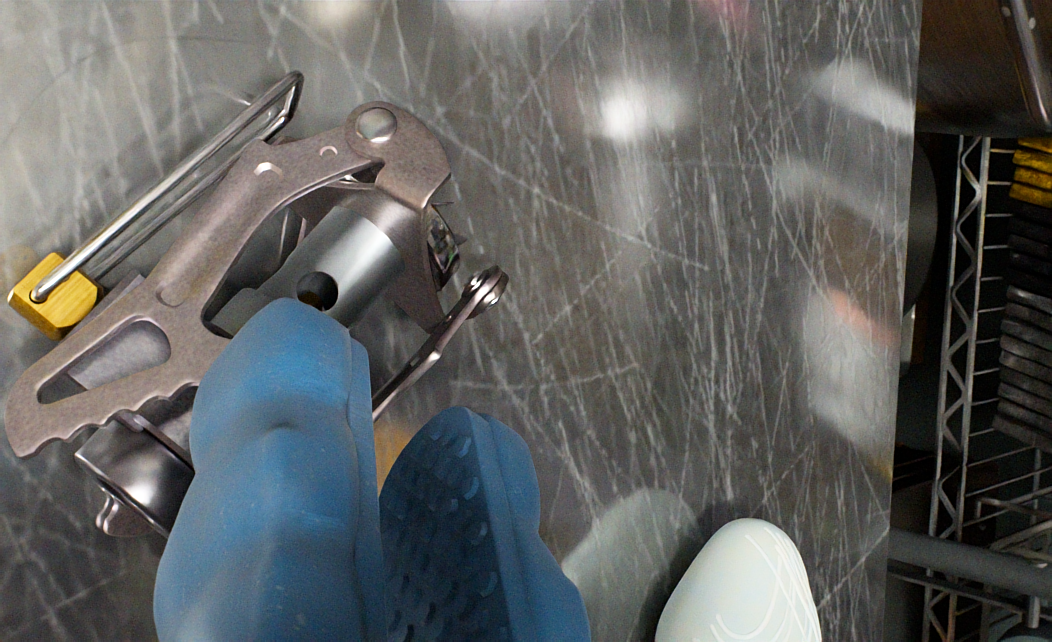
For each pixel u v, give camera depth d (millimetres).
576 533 252
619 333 254
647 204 255
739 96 271
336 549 108
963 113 531
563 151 236
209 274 157
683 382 270
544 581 130
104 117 174
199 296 155
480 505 138
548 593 129
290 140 191
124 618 186
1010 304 905
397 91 208
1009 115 517
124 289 159
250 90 190
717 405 279
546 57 231
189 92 183
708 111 264
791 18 280
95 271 174
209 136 186
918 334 1363
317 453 117
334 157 166
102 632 184
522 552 132
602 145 244
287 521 107
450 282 221
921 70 508
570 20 234
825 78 292
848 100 300
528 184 231
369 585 108
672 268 263
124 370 157
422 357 178
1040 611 773
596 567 258
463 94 218
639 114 250
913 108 320
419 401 220
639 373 259
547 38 230
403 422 218
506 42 223
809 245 296
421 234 167
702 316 271
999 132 551
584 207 242
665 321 263
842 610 327
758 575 255
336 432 123
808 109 289
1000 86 493
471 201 222
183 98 182
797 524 307
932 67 502
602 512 257
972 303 895
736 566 257
